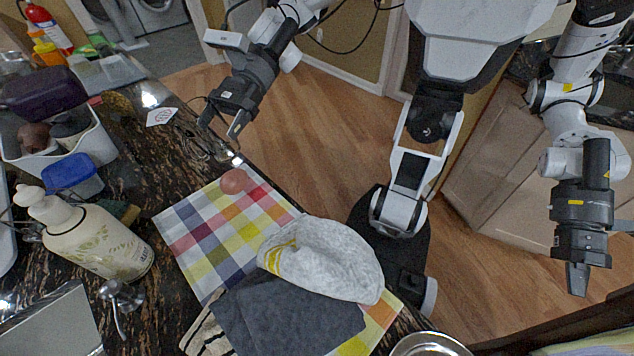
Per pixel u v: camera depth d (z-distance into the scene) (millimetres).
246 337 378
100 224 391
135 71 1054
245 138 2183
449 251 1461
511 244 1472
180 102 903
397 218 890
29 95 624
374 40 2291
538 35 922
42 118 662
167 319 442
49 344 538
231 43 444
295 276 410
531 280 1343
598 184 440
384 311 440
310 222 516
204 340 382
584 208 461
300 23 742
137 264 469
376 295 439
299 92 2656
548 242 1258
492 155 1197
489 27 490
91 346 622
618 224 458
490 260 1420
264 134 2212
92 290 478
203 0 2698
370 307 445
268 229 553
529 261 1411
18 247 541
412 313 438
